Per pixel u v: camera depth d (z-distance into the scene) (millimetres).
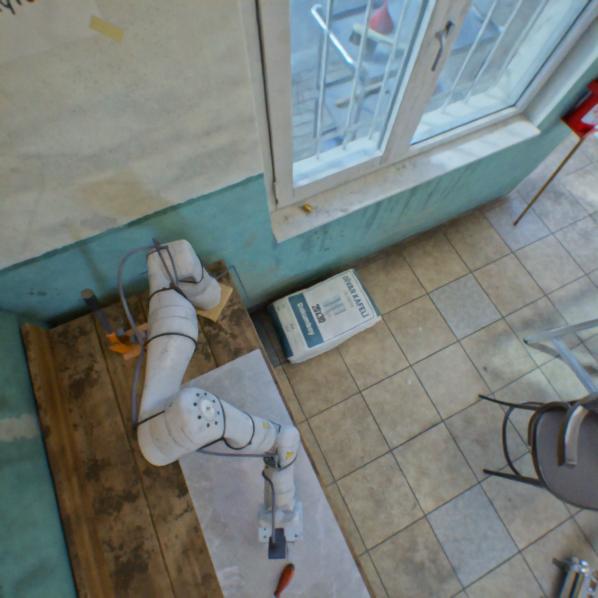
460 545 1576
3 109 507
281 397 978
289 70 765
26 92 501
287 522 707
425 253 2097
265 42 684
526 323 1955
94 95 547
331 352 1873
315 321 1673
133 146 661
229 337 1035
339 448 1707
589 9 1084
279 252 1406
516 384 1835
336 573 837
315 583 829
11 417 791
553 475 1279
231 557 844
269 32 669
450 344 1906
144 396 520
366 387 1812
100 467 906
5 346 870
